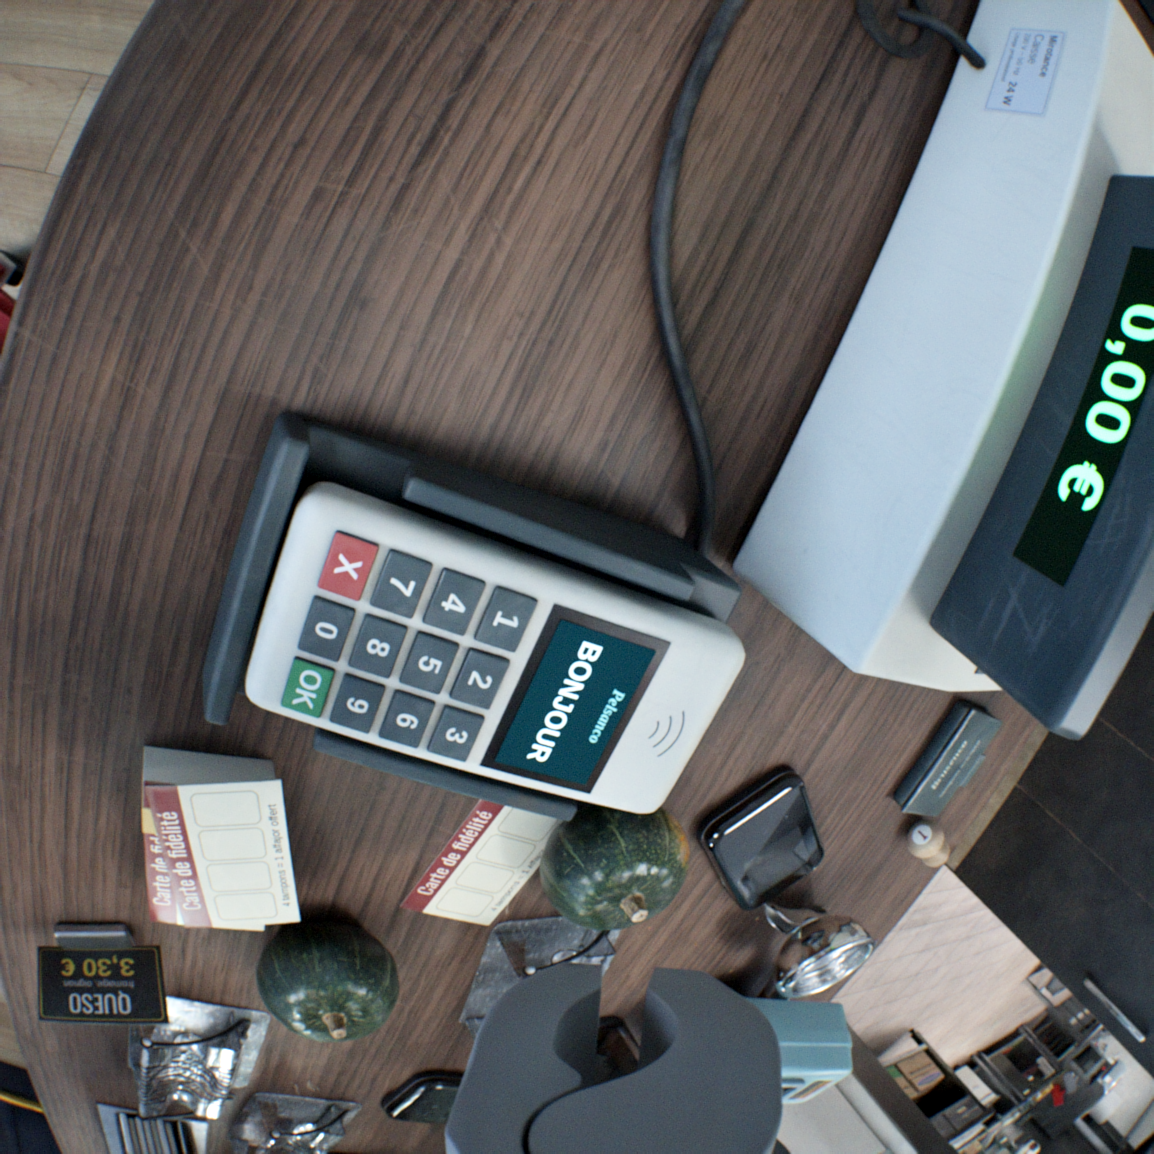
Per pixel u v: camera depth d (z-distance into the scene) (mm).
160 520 240
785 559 315
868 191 292
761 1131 117
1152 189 200
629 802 287
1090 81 205
